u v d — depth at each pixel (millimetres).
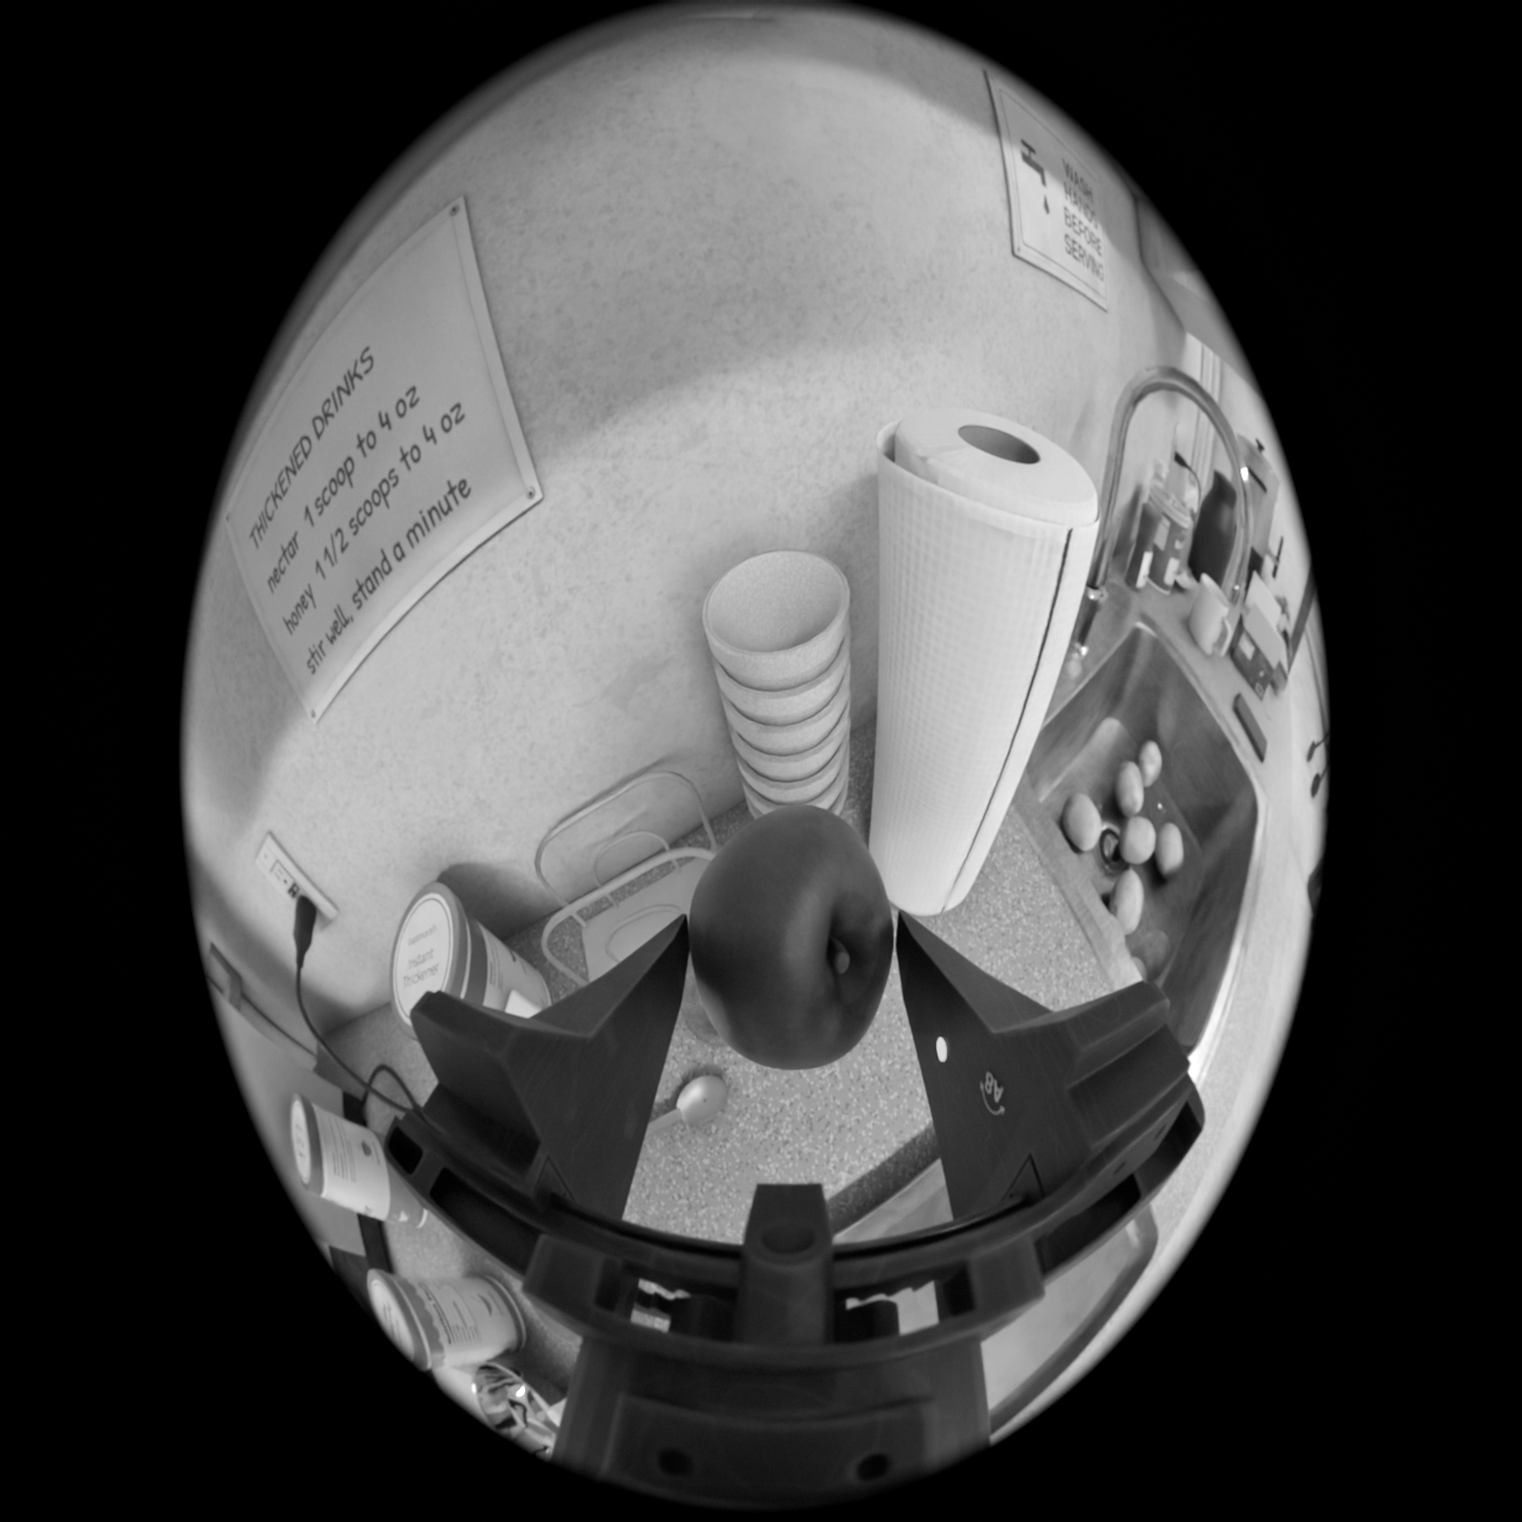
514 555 195
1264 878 156
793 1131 247
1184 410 386
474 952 237
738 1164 238
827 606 231
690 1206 223
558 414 165
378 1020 312
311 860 188
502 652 222
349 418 88
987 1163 52
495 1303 132
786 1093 263
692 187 115
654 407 187
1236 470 92
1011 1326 100
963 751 188
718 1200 224
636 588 245
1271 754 213
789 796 250
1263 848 171
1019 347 232
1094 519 109
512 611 212
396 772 215
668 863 386
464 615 196
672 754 337
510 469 165
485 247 89
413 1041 301
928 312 200
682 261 143
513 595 207
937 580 147
